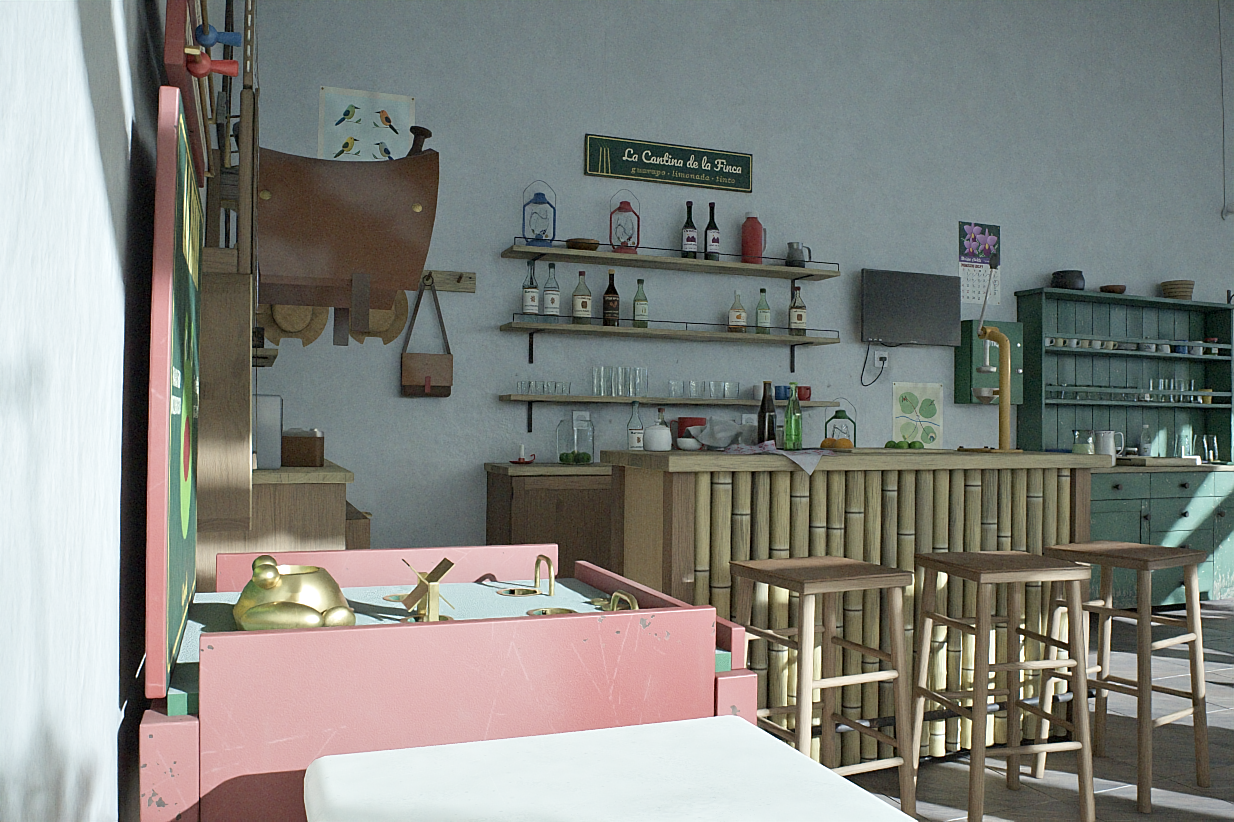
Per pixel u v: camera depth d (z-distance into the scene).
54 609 0.525
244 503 1.543
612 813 0.636
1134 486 5.331
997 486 3.275
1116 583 5.282
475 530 4.485
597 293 4.717
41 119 0.463
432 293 4.393
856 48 5.277
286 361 4.199
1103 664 3.164
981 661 2.523
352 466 4.292
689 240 4.747
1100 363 5.861
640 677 0.932
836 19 5.235
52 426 0.514
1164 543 5.411
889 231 5.332
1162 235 6.093
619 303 4.634
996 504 3.243
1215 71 6.311
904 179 5.375
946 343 5.301
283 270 2.155
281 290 2.566
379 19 4.362
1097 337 5.604
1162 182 6.103
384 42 4.369
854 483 3.042
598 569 1.370
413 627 0.856
